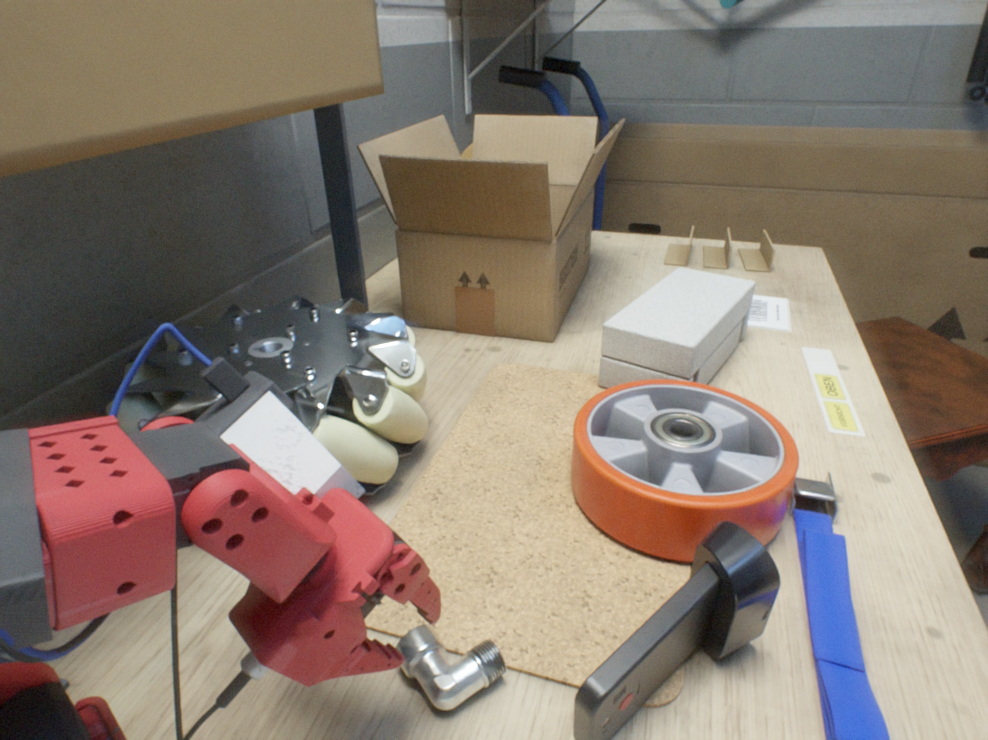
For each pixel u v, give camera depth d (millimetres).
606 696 282
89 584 152
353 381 458
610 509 423
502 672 340
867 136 1820
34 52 261
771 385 623
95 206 485
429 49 1008
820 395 604
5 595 132
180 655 367
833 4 1745
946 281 1692
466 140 1219
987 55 1628
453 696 324
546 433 552
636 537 417
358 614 234
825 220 1714
